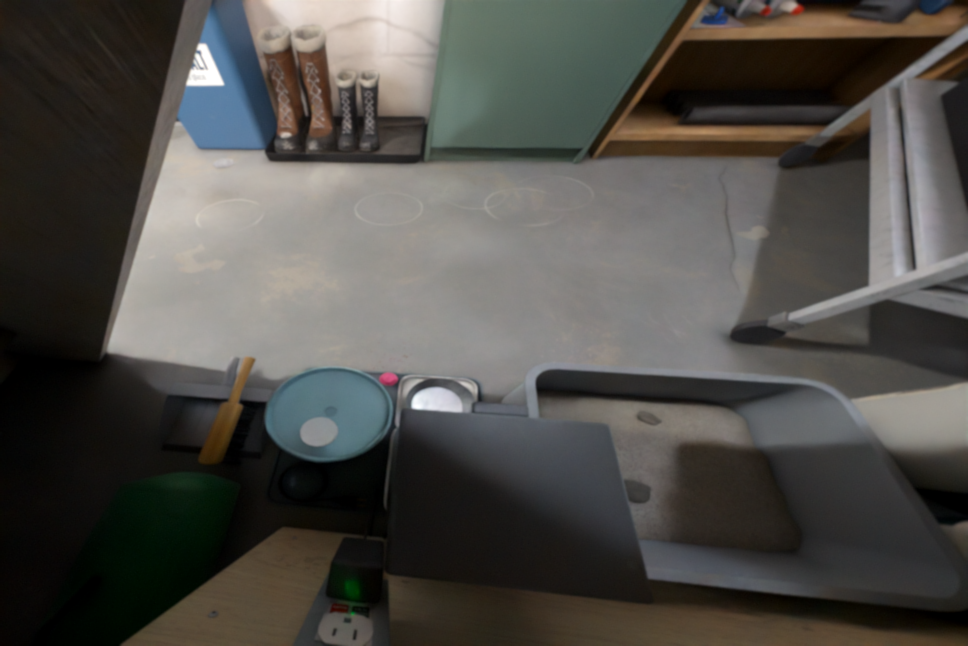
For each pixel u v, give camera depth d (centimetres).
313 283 70.3
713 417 46.9
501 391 55.0
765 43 80.5
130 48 10.5
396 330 62.7
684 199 81.4
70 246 22.4
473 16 63.1
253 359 51.8
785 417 42.1
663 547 36.4
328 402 43.4
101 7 9.5
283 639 19.2
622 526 17.6
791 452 41.0
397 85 97.4
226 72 81.2
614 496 18.4
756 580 28.7
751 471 42.6
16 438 53.6
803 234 73.1
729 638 24.0
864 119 80.1
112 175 15.8
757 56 83.1
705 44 81.6
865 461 34.8
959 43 60.6
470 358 58.7
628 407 48.2
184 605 22.1
